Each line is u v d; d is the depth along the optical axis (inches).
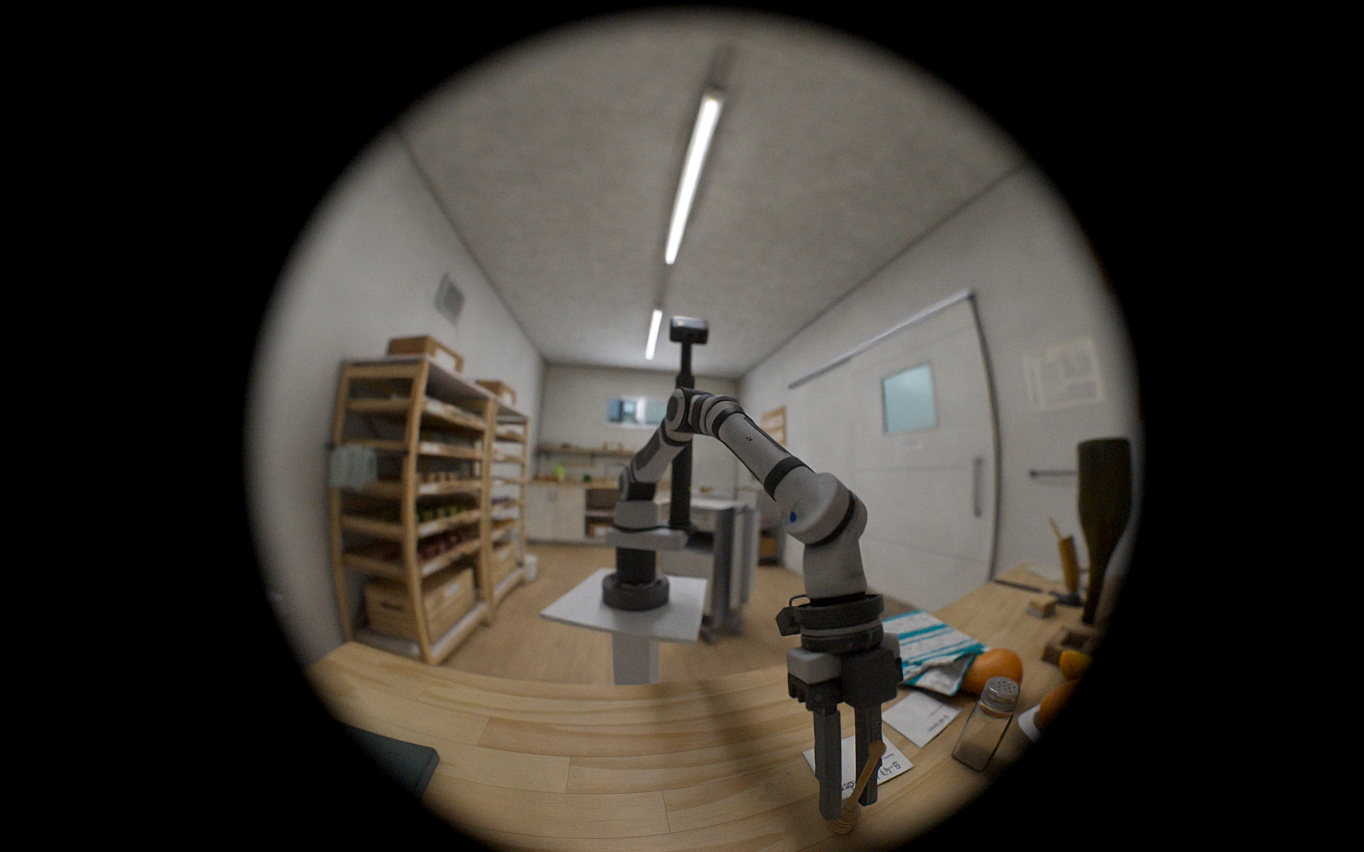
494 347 91.28
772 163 41.27
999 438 39.29
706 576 61.74
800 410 115.37
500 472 106.81
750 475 138.49
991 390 40.74
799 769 6.55
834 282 79.15
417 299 45.82
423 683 7.97
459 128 25.33
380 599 31.60
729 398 14.20
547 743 7.20
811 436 107.08
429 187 35.67
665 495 149.54
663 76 24.10
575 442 163.19
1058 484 27.25
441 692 7.94
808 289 85.20
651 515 25.44
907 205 43.44
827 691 5.54
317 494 25.17
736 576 60.80
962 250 41.57
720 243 67.89
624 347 140.75
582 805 4.85
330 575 25.65
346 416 31.56
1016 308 32.89
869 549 71.19
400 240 34.52
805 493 8.45
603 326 117.70
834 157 36.98
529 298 91.16
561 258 71.74
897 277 62.38
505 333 98.49
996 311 37.27
